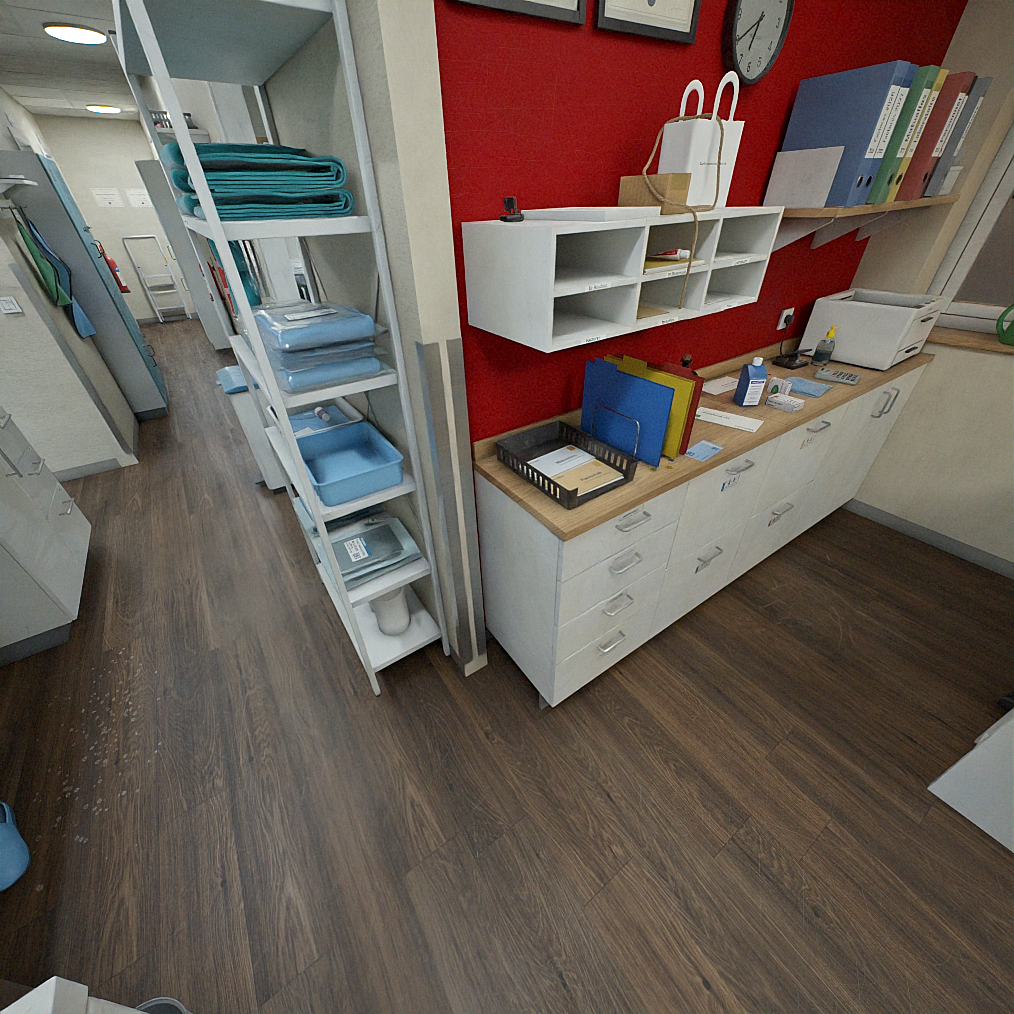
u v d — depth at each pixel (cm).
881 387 188.6
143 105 117.4
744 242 122.8
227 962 113.1
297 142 122.7
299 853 130.7
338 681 176.1
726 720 159.1
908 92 130.5
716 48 118.5
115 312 349.7
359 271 117.7
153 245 671.4
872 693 166.4
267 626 199.9
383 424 149.4
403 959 112.3
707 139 103.8
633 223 89.3
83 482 308.7
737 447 139.0
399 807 139.4
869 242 211.7
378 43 73.8
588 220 90.6
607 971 109.6
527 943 113.9
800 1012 104.0
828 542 236.2
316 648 189.3
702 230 106.6
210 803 142.2
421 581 183.4
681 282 115.4
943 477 219.0
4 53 335.2
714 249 106.2
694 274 111.8
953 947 112.3
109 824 138.7
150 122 119.3
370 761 150.9
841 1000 105.4
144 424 387.1
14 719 168.0
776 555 228.9
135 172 628.3
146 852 132.4
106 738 160.6
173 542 251.5
